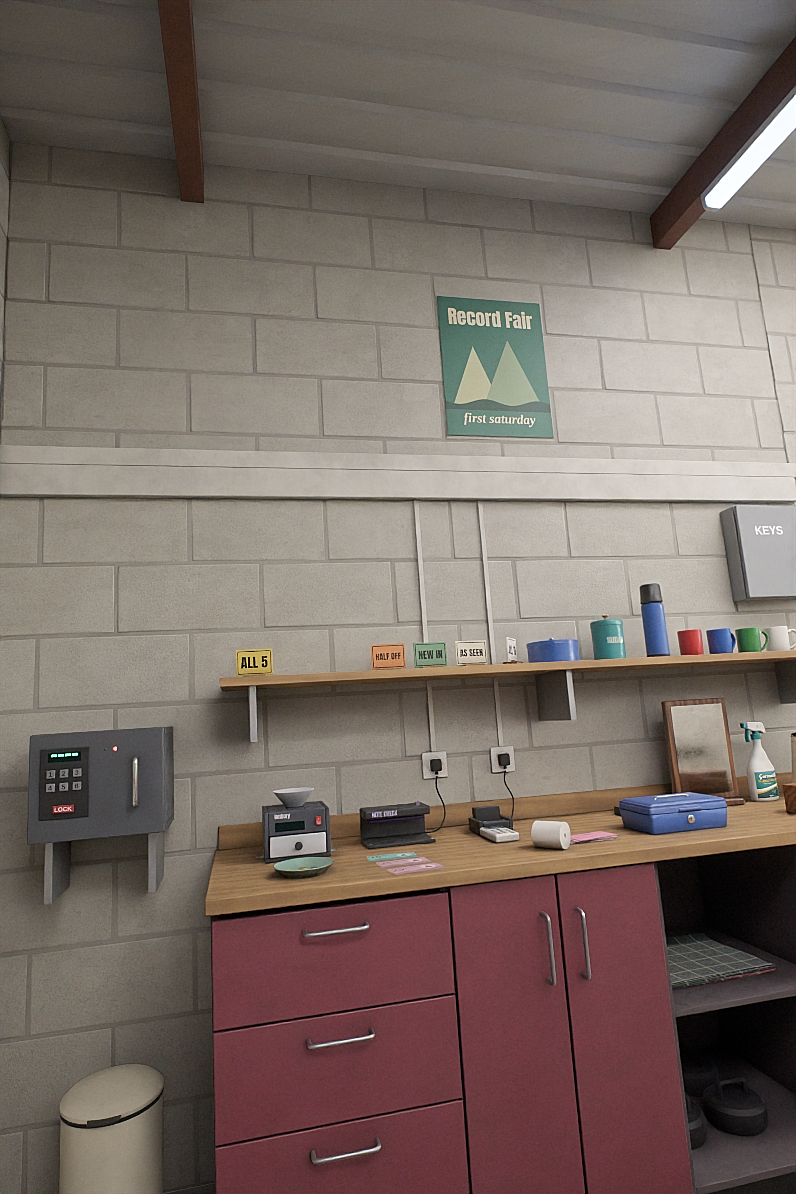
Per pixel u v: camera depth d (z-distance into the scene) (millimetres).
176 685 2145
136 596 2167
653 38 2128
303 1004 1509
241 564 2257
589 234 2803
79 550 2155
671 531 2633
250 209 2497
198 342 2362
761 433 2807
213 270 2421
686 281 2869
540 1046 1601
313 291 2492
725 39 2166
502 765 2288
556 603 2474
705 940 2189
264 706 2192
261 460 2303
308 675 1967
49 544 2139
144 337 2324
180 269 2396
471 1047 1567
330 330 2477
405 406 2486
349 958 1546
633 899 1712
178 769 2103
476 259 2666
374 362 2492
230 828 2084
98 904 1991
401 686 2298
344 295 2514
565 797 2329
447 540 2429
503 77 2227
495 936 1624
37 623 2091
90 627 2122
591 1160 1579
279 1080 1472
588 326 2720
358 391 2457
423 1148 1508
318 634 2270
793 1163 1701
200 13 1989
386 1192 1477
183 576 2210
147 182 2428
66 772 1786
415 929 1588
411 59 2151
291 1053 1486
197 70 2161
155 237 2397
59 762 1793
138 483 2201
